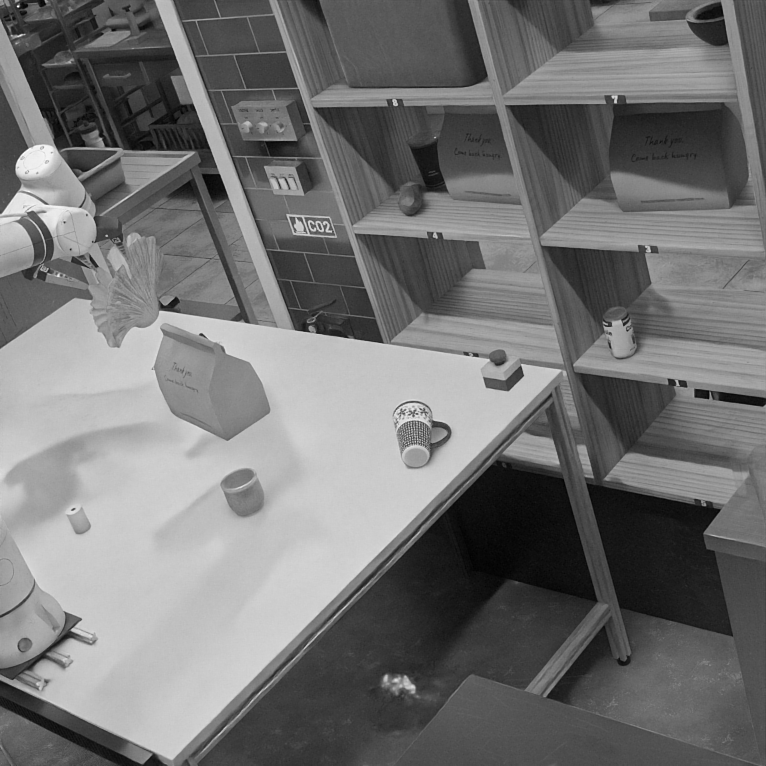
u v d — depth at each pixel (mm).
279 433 3379
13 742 4134
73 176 3036
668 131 3076
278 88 3705
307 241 3989
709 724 3421
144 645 2810
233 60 3752
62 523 3312
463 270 3990
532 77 3115
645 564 3702
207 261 6877
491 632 3941
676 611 3733
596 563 3503
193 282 6703
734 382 3140
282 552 2949
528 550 3981
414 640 4007
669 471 3524
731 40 2649
